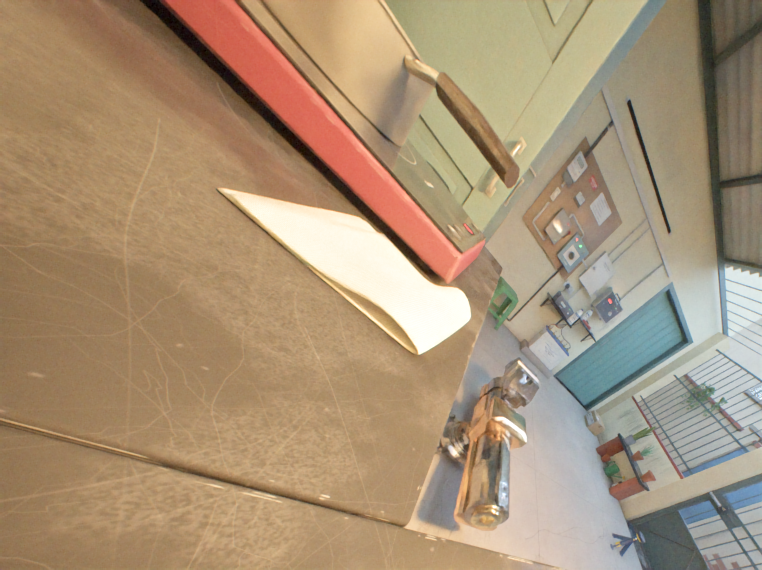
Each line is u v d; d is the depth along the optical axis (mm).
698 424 4813
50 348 77
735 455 4060
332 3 212
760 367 5383
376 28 227
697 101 2016
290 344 136
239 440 100
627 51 1097
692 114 2065
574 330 3390
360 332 180
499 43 562
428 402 199
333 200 241
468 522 861
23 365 72
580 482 2498
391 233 302
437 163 692
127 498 74
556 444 2521
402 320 200
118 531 70
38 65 112
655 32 1774
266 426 109
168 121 148
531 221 2475
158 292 104
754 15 1497
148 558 72
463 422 1381
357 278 189
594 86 1159
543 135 664
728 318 3424
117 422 80
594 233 2584
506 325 3270
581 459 2896
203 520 83
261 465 101
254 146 194
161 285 106
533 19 548
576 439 3150
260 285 140
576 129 2079
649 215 2509
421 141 662
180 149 144
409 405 181
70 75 120
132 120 132
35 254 84
